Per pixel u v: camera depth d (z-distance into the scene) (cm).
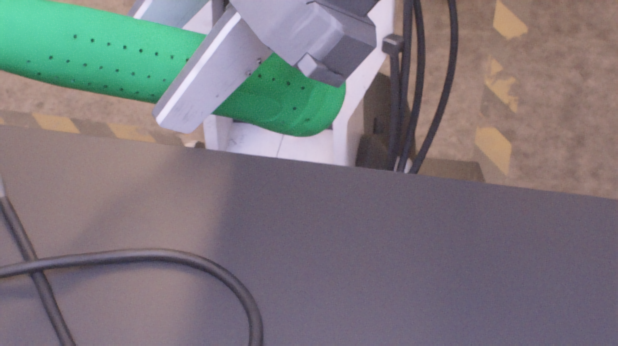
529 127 204.9
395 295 94.6
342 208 98.8
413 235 97.3
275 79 63.3
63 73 56.9
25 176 101.3
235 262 96.5
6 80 213.3
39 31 55.4
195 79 58.8
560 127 204.7
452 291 94.6
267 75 63.0
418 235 97.3
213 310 94.4
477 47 213.9
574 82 209.4
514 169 200.6
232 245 97.3
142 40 58.5
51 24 55.7
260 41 59.3
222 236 97.8
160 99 59.8
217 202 99.4
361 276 95.6
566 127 204.6
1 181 99.6
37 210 99.5
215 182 100.4
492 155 202.1
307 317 93.9
